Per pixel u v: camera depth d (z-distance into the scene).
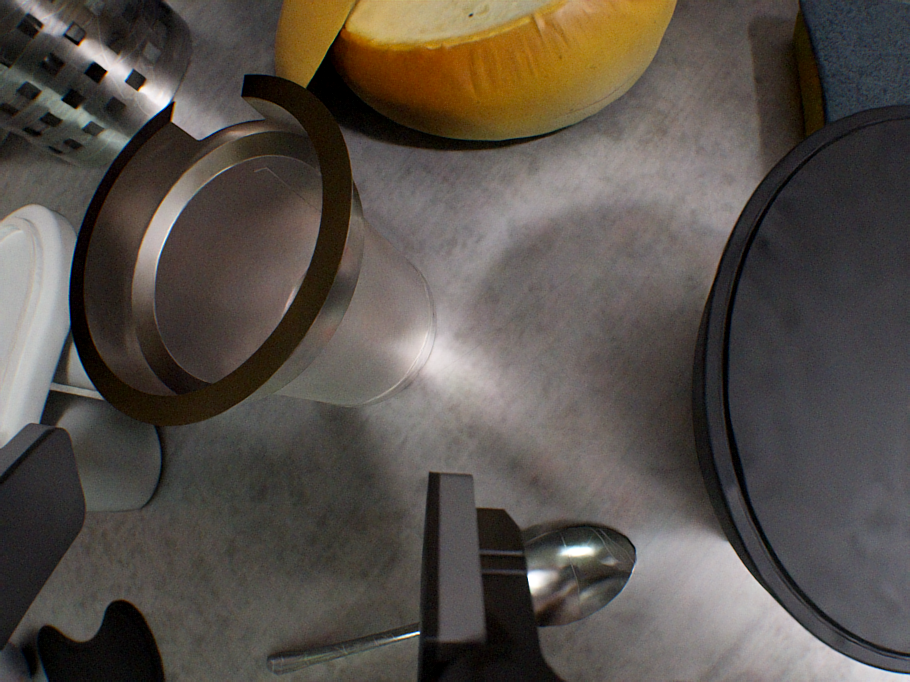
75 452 0.178
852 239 0.081
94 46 0.207
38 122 0.218
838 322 0.080
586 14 0.152
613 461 0.180
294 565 0.201
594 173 0.198
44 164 0.291
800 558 0.075
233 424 0.218
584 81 0.167
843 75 0.153
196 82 0.262
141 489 0.212
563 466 0.184
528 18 0.154
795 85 0.184
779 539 0.077
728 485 0.081
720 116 0.190
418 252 0.210
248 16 0.262
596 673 0.168
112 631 0.213
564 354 0.190
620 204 0.194
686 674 0.161
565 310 0.193
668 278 0.186
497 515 0.091
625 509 0.176
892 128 0.082
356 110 0.230
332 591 0.196
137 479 0.209
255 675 0.197
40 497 0.083
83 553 0.230
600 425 0.183
